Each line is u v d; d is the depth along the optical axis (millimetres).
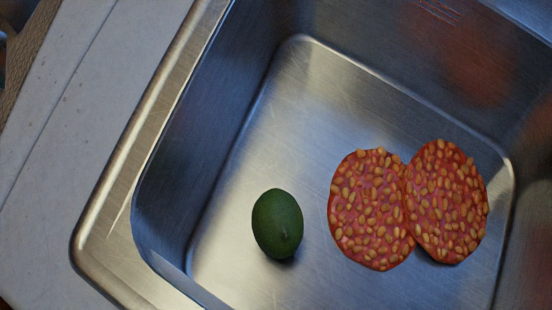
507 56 501
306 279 548
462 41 526
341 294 542
